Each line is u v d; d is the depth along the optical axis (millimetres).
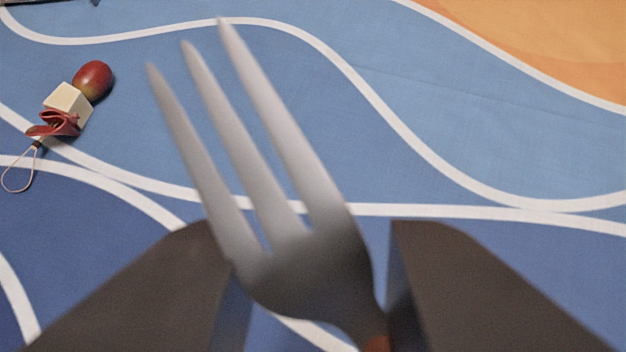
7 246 299
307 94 360
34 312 275
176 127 86
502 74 363
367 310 98
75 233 302
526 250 283
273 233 81
